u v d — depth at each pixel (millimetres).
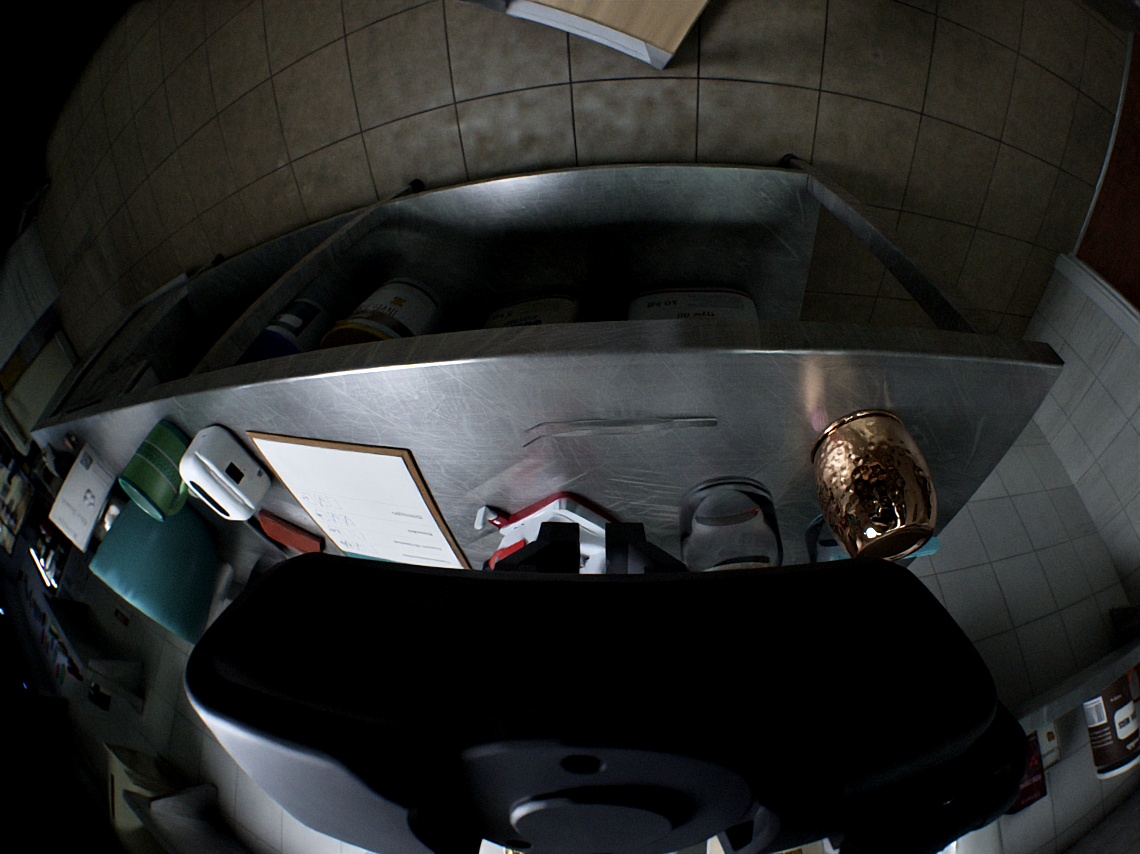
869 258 1123
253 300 830
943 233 1039
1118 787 365
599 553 444
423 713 60
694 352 272
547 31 652
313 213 875
